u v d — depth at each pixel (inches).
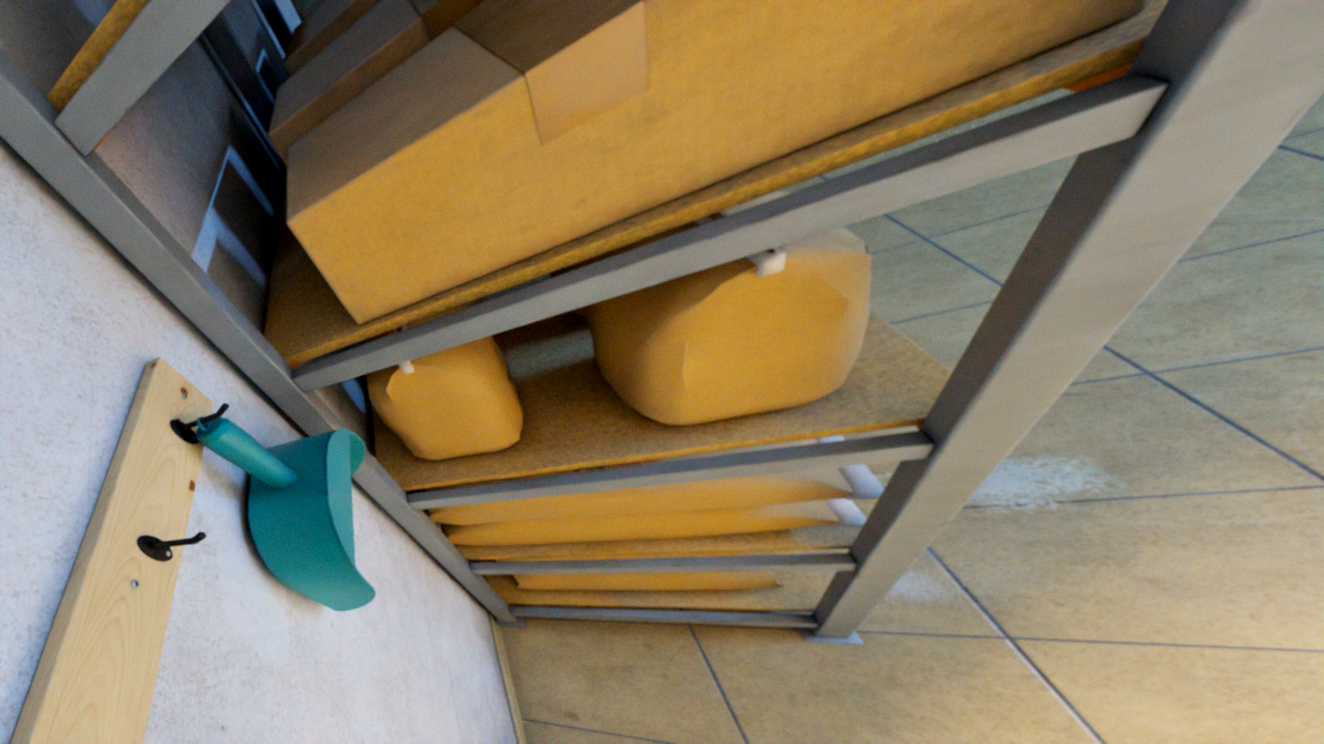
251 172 32.25
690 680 37.45
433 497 28.20
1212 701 25.02
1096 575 29.10
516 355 29.53
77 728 9.59
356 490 28.83
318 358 31.01
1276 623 25.11
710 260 12.77
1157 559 28.16
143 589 12.10
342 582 15.93
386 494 28.30
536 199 13.53
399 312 17.78
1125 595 28.16
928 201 45.39
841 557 25.39
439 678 29.91
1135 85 8.72
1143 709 26.00
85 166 13.81
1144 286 11.14
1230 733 24.32
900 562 23.62
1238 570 26.50
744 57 10.25
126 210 14.82
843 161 11.04
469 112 12.02
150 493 13.42
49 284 13.98
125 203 14.73
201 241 22.86
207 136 27.89
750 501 25.05
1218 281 32.36
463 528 35.51
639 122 11.56
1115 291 11.35
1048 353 12.98
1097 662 27.55
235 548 17.13
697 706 36.44
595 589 40.62
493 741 34.82
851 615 30.16
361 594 16.55
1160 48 8.45
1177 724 25.24
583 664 42.15
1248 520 27.11
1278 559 25.99
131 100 12.14
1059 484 31.77
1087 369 33.76
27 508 11.13
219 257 23.89
